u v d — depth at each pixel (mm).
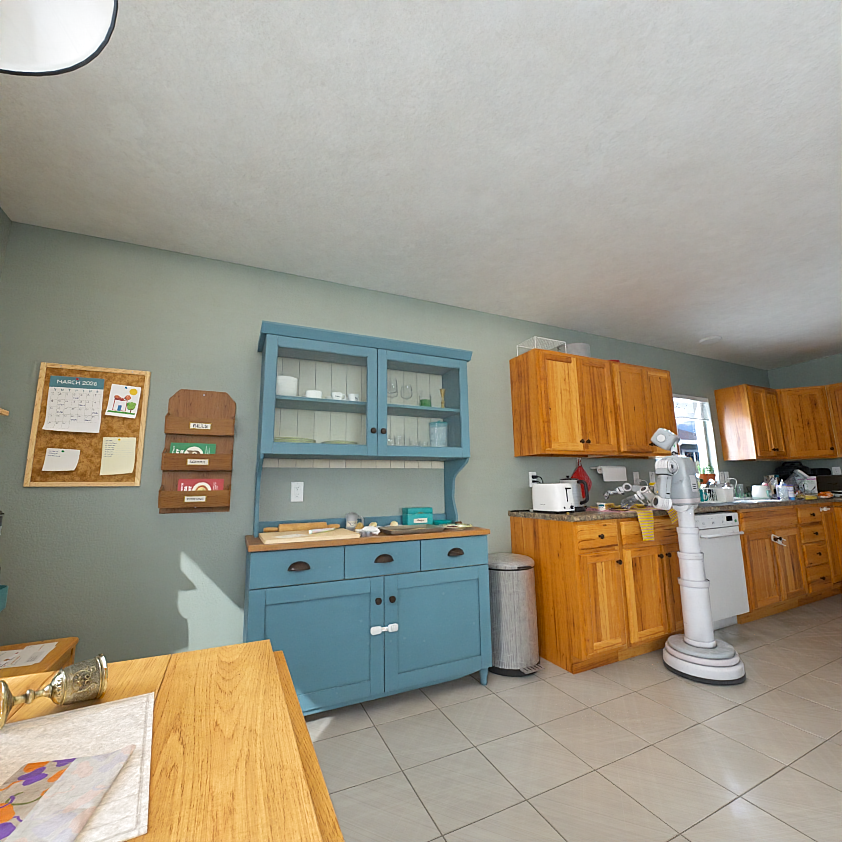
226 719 602
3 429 1827
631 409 3205
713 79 1323
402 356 2396
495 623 2373
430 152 1619
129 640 1902
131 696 669
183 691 687
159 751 526
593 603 2340
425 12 1127
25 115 1403
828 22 1144
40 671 1418
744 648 2596
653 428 3273
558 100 1400
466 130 1519
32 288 1956
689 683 2166
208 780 472
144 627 1935
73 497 1899
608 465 3443
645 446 3196
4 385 1853
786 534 3330
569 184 1803
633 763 1549
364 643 1947
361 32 1176
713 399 4273
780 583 3199
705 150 1615
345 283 2660
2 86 1295
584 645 2281
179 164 1650
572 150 1616
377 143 1572
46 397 1906
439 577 2158
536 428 2830
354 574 1972
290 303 2496
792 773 1457
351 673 1900
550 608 2510
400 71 1294
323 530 2108
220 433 2157
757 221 2064
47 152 1565
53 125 1448
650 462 3679
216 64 1257
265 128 1493
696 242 2248
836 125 1491
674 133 1536
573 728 1791
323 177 1742
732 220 2056
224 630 2074
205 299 2290
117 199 1839
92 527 1912
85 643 1831
